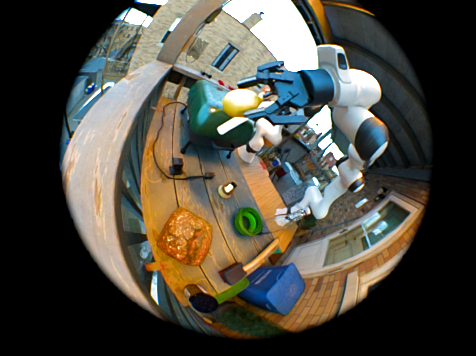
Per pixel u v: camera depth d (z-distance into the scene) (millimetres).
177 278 109
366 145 121
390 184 660
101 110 59
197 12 193
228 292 282
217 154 590
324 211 507
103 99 62
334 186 484
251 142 920
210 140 410
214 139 423
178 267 141
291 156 3244
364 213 883
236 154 967
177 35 281
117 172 72
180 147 442
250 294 343
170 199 280
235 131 437
